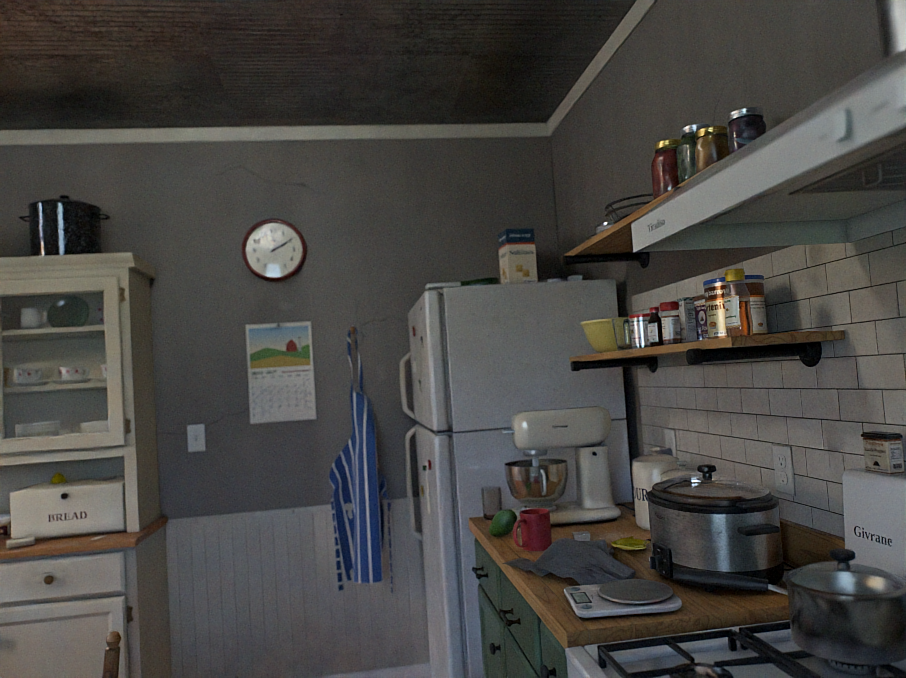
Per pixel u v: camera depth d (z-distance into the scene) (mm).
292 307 3155
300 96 2877
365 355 3189
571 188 3115
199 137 3130
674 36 2094
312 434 3135
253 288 3136
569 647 1289
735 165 980
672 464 2031
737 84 1781
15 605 2542
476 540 2331
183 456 3053
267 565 3075
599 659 1210
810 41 1499
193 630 3017
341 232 3206
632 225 1342
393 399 3195
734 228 1372
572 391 2500
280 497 3100
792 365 1622
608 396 2518
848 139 760
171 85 2708
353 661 3103
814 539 1538
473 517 2389
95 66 2504
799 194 1140
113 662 1309
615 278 2666
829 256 1476
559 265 3343
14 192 3019
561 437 2231
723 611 1342
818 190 1126
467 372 2451
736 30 1771
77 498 2704
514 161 3342
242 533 3069
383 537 3138
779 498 1705
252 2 2166
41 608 2535
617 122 2559
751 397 1797
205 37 2359
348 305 3191
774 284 1673
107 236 3062
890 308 1318
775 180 892
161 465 3038
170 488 3037
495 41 2514
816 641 1111
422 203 3267
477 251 3291
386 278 3223
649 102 2287
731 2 1786
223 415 3086
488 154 3326
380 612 3131
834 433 1494
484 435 2446
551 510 2230
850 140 757
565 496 2474
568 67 2779
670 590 1408
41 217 2760
